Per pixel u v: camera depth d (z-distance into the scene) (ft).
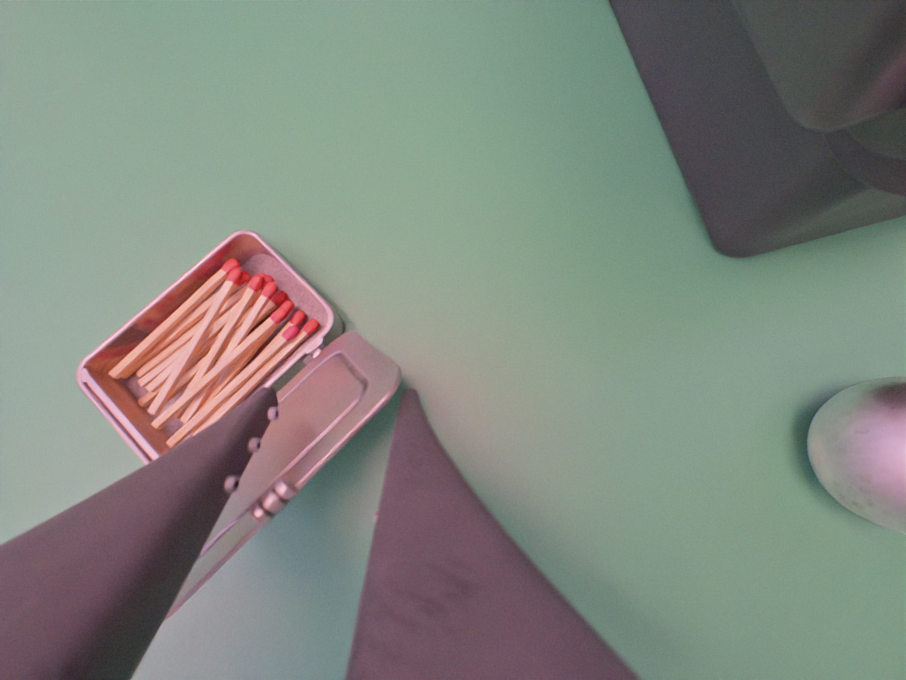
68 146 0.540
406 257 0.513
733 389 0.484
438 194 0.530
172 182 0.531
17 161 0.535
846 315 0.502
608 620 0.436
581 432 0.473
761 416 0.478
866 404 0.388
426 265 0.511
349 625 0.433
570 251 0.516
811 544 0.452
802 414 0.479
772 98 0.377
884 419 0.371
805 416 0.479
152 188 0.529
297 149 0.541
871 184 0.306
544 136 0.548
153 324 0.466
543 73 0.567
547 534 0.452
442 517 0.215
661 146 0.546
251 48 0.571
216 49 0.571
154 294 0.502
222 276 0.468
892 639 0.434
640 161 0.541
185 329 0.475
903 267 0.515
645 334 0.496
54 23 0.577
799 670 0.428
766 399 0.482
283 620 0.434
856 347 0.495
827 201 0.369
